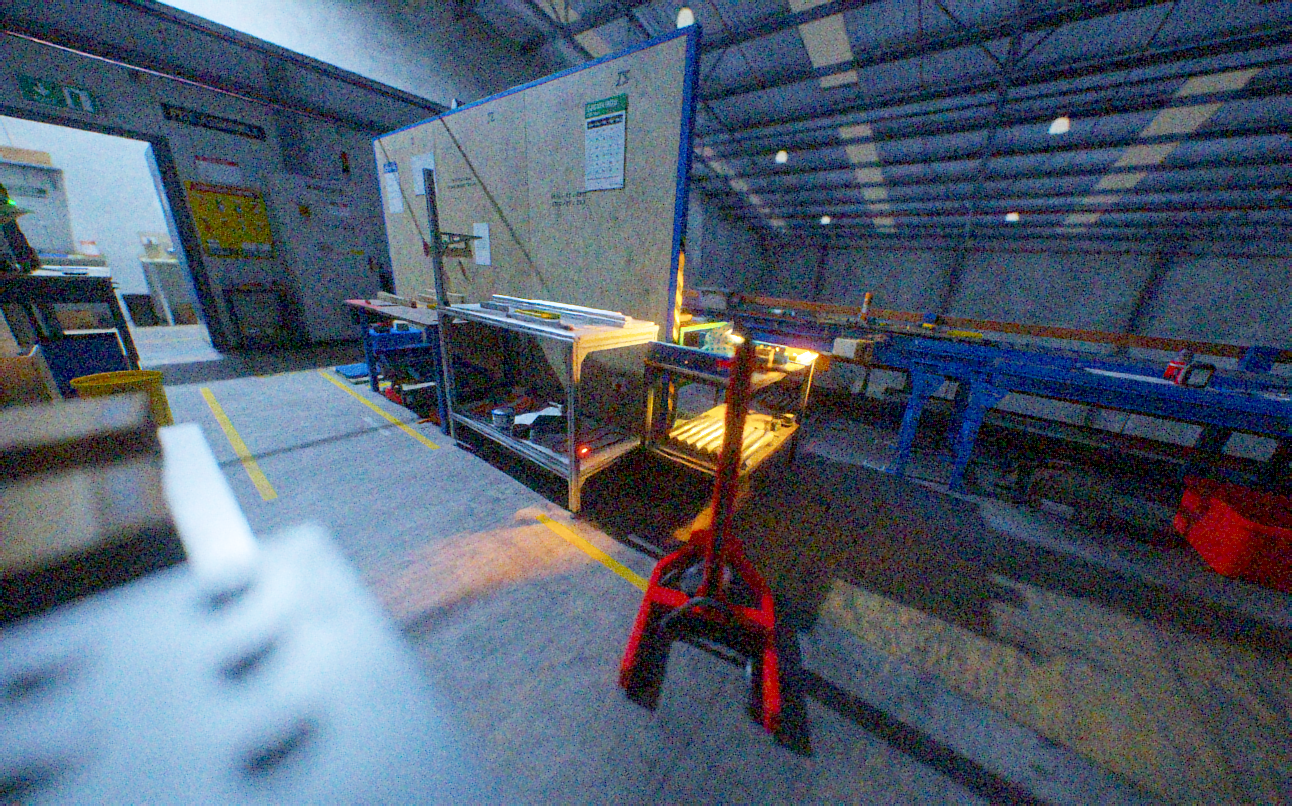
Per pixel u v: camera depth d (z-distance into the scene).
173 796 0.219
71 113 3.289
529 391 2.867
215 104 3.872
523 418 2.363
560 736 1.005
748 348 1.036
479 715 1.038
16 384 1.779
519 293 2.815
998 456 2.945
